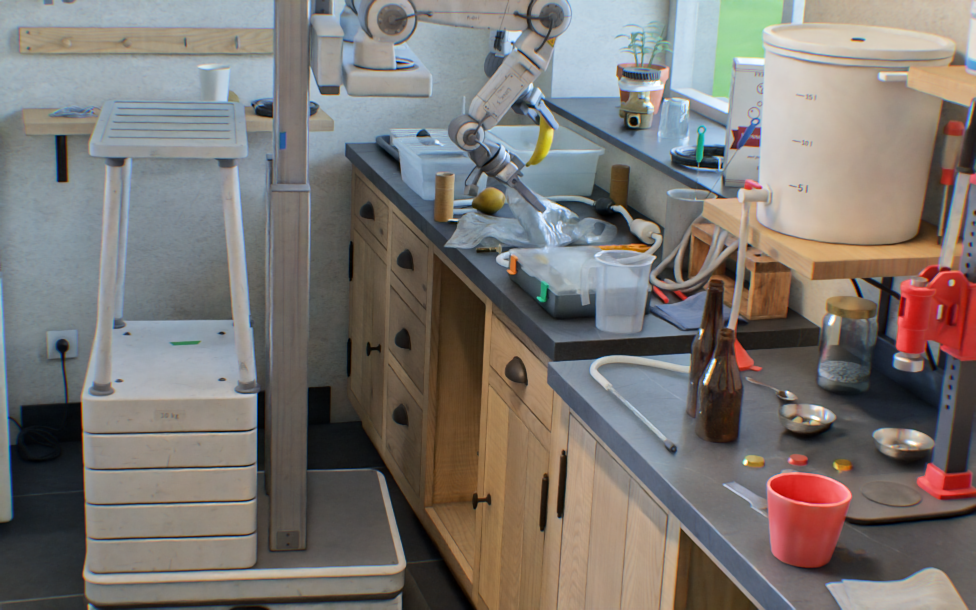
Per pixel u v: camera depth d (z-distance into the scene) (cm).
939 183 264.8
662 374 275.0
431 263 376.5
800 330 304.0
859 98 242.5
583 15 441.1
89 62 429.8
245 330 326.3
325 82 311.1
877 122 243.6
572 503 277.3
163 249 451.5
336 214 463.6
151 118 337.6
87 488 329.7
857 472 236.9
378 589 344.7
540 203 337.0
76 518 411.2
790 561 205.7
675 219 335.9
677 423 252.9
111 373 337.6
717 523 217.4
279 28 319.9
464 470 396.0
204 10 434.7
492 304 331.4
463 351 386.0
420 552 401.3
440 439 391.4
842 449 245.4
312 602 342.8
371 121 458.2
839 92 243.0
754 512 221.4
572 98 445.4
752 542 212.1
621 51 447.7
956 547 213.5
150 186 445.0
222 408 327.9
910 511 221.5
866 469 238.2
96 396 324.3
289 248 328.2
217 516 335.1
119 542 333.4
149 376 336.9
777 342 303.3
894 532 217.2
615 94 451.1
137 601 336.4
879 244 251.3
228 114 345.8
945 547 213.3
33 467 441.0
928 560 209.3
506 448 326.9
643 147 383.2
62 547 395.0
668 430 249.8
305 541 349.4
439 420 389.7
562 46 442.0
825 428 248.1
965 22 255.6
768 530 216.0
